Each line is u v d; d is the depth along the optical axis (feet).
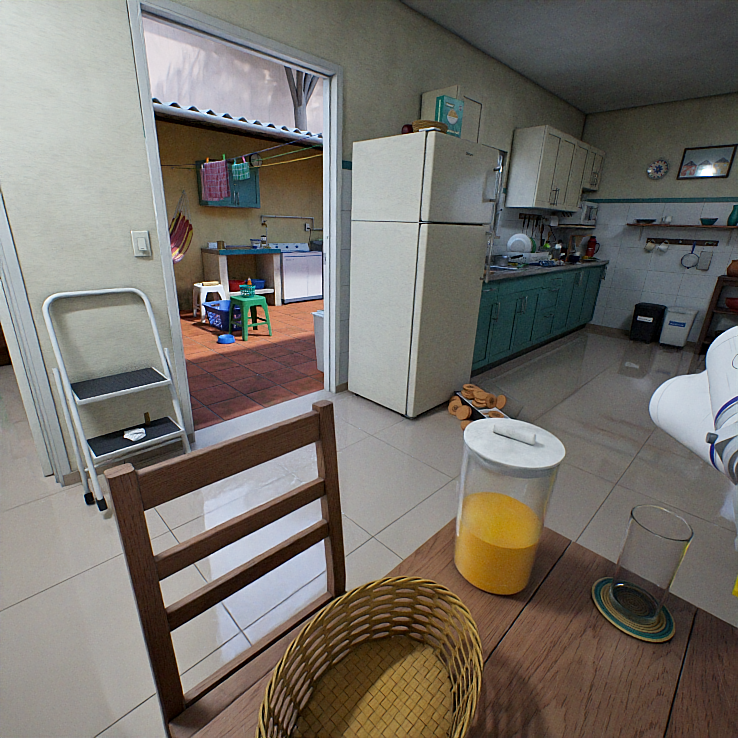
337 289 9.240
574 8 8.479
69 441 6.220
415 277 7.812
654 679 1.547
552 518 5.992
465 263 8.547
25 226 5.218
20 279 5.305
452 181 7.509
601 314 17.293
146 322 6.555
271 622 4.305
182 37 19.625
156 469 1.955
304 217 21.689
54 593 4.549
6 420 8.262
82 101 5.292
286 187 20.629
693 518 6.095
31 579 4.712
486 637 1.683
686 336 14.667
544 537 2.240
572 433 8.515
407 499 6.299
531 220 15.185
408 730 1.354
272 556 2.517
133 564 1.931
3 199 5.009
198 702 2.279
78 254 5.688
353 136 8.497
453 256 8.167
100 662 3.864
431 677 1.515
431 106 9.436
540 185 12.780
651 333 15.364
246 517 2.348
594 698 1.477
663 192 14.955
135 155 5.857
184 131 16.696
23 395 6.040
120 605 4.434
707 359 1.584
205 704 2.271
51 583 4.670
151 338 6.675
